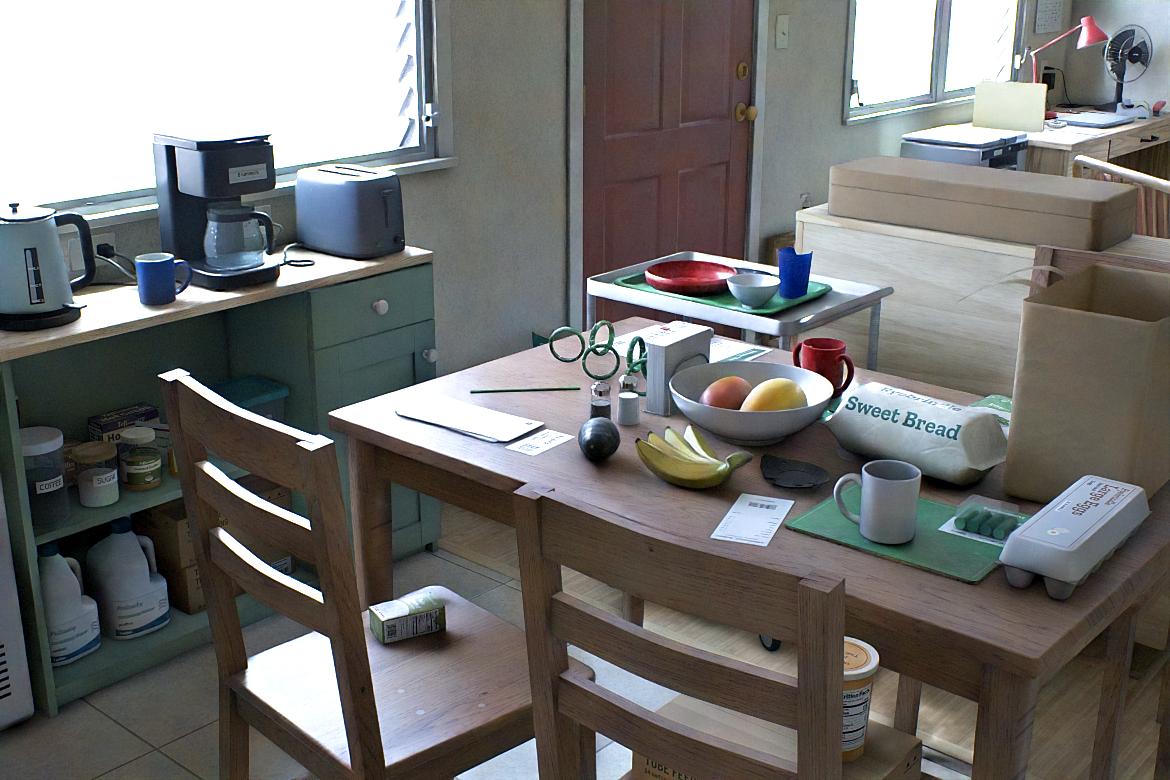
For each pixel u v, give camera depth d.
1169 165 6.547
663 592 1.479
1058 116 6.319
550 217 4.218
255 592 1.967
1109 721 2.465
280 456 1.786
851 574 1.834
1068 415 1.994
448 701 2.091
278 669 2.179
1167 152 6.539
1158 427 2.040
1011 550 1.780
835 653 1.394
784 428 2.218
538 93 4.064
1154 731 2.840
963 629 1.691
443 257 3.917
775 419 2.196
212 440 1.906
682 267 3.332
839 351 2.457
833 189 3.303
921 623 1.717
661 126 4.534
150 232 3.198
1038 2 6.406
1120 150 5.959
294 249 3.423
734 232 4.972
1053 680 3.035
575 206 4.270
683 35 4.526
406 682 2.143
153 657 3.080
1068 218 2.959
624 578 1.511
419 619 2.268
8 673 2.781
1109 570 1.845
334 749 1.968
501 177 4.023
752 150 4.926
